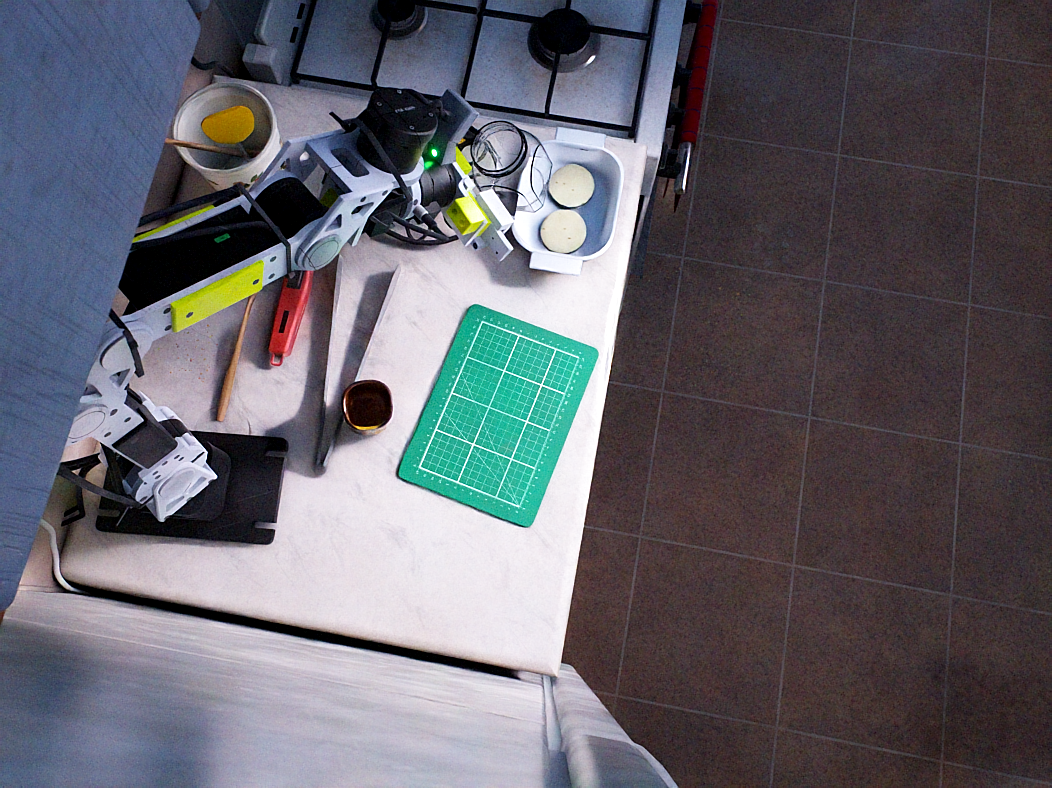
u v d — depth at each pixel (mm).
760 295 2094
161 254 714
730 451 1998
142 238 715
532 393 1106
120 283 719
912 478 1978
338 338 1131
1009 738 1837
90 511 1077
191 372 1121
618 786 420
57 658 490
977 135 2195
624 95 1273
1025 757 1828
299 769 321
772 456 1994
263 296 1147
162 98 483
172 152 1172
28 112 378
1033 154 2180
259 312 1141
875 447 1997
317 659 795
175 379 1119
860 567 1929
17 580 429
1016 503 1961
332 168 767
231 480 1074
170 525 1061
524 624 1037
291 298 1122
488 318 1132
